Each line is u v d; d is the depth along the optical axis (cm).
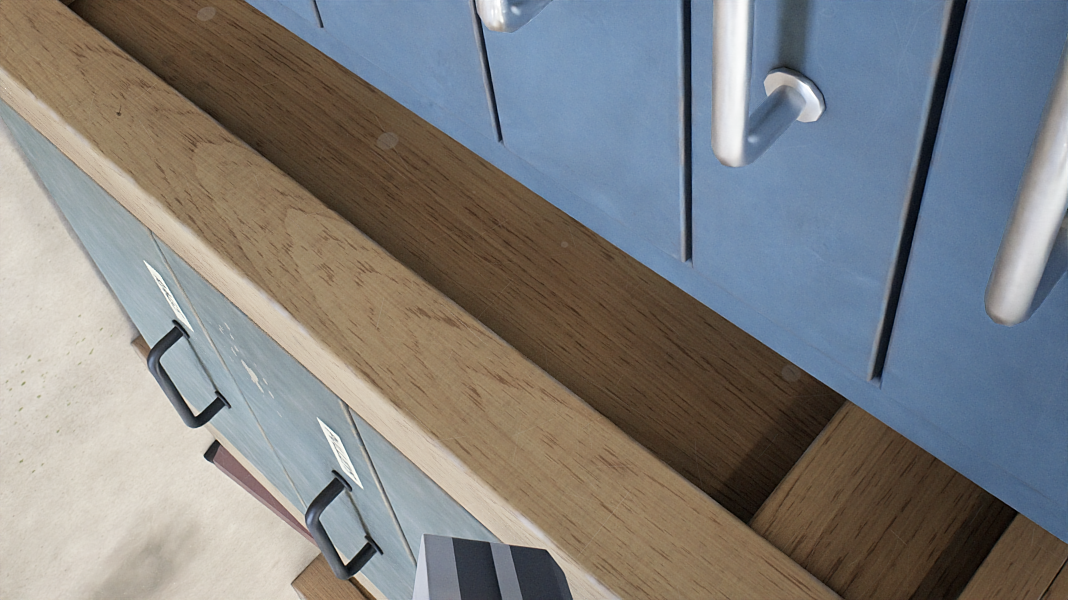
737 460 67.9
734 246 49.4
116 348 146.3
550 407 65.7
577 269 77.5
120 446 155.7
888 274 43.0
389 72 63.6
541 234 79.6
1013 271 31.4
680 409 70.4
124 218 92.0
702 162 47.1
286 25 71.3
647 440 69.6
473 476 64.1
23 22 93.5
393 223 82.4
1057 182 28.4
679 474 62.2
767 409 69.4
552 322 75.4
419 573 13.1
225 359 99.9
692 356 72.3
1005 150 35.0
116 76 87.9
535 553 13.1
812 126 40.7
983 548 58.6
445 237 80.9
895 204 40.2
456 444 65.3
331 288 73.1
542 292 76.9
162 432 160.7
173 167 81.4
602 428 64.4
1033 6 31.1
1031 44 31.9
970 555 58.5
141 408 155.2
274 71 93.4
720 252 50.5
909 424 49.1
